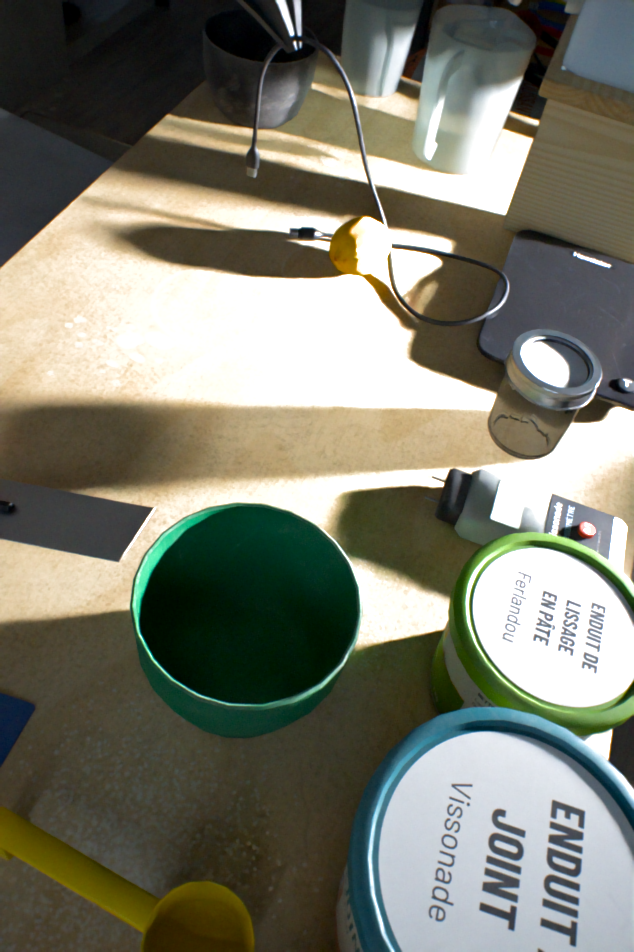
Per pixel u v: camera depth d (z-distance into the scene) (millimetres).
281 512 497
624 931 339
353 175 913
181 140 907
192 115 944
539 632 459
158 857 447
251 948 397
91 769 471
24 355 668
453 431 684
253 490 615
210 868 448
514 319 762
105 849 446
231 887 443
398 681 534
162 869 444
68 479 597
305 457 643
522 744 384
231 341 714
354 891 333
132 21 2771
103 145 2279
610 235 850
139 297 733
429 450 666
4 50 2180
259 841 460
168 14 2844
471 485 620
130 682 507
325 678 432
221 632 532
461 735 383
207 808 467
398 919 330
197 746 488
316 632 525
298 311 752
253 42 967
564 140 798
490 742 382
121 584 549
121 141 2296
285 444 648
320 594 519
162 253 777
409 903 334
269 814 470
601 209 834
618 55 738
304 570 523
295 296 765
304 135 952
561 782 375
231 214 833
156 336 704
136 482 604
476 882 343
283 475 628
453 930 330
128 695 502
